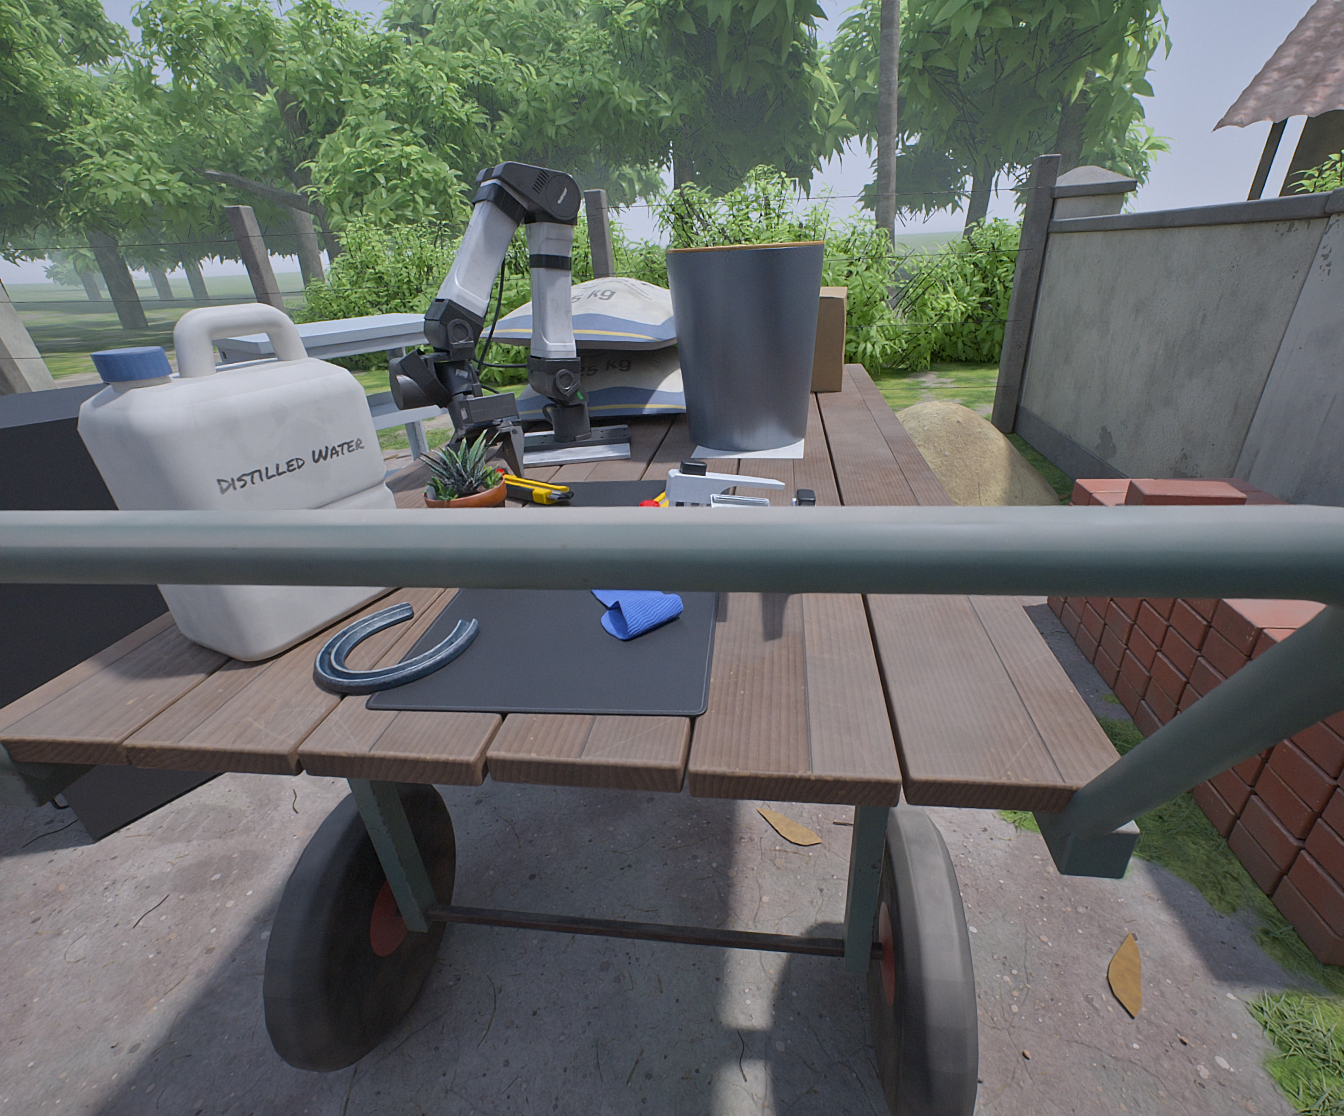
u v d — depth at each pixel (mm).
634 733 452
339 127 10320
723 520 192
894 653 520
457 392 929
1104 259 2610
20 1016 1037
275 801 1404
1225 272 1913
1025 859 1168
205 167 11137
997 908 1087
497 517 204
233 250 15488
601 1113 862
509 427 939
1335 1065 877
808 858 1199
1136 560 174
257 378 523
